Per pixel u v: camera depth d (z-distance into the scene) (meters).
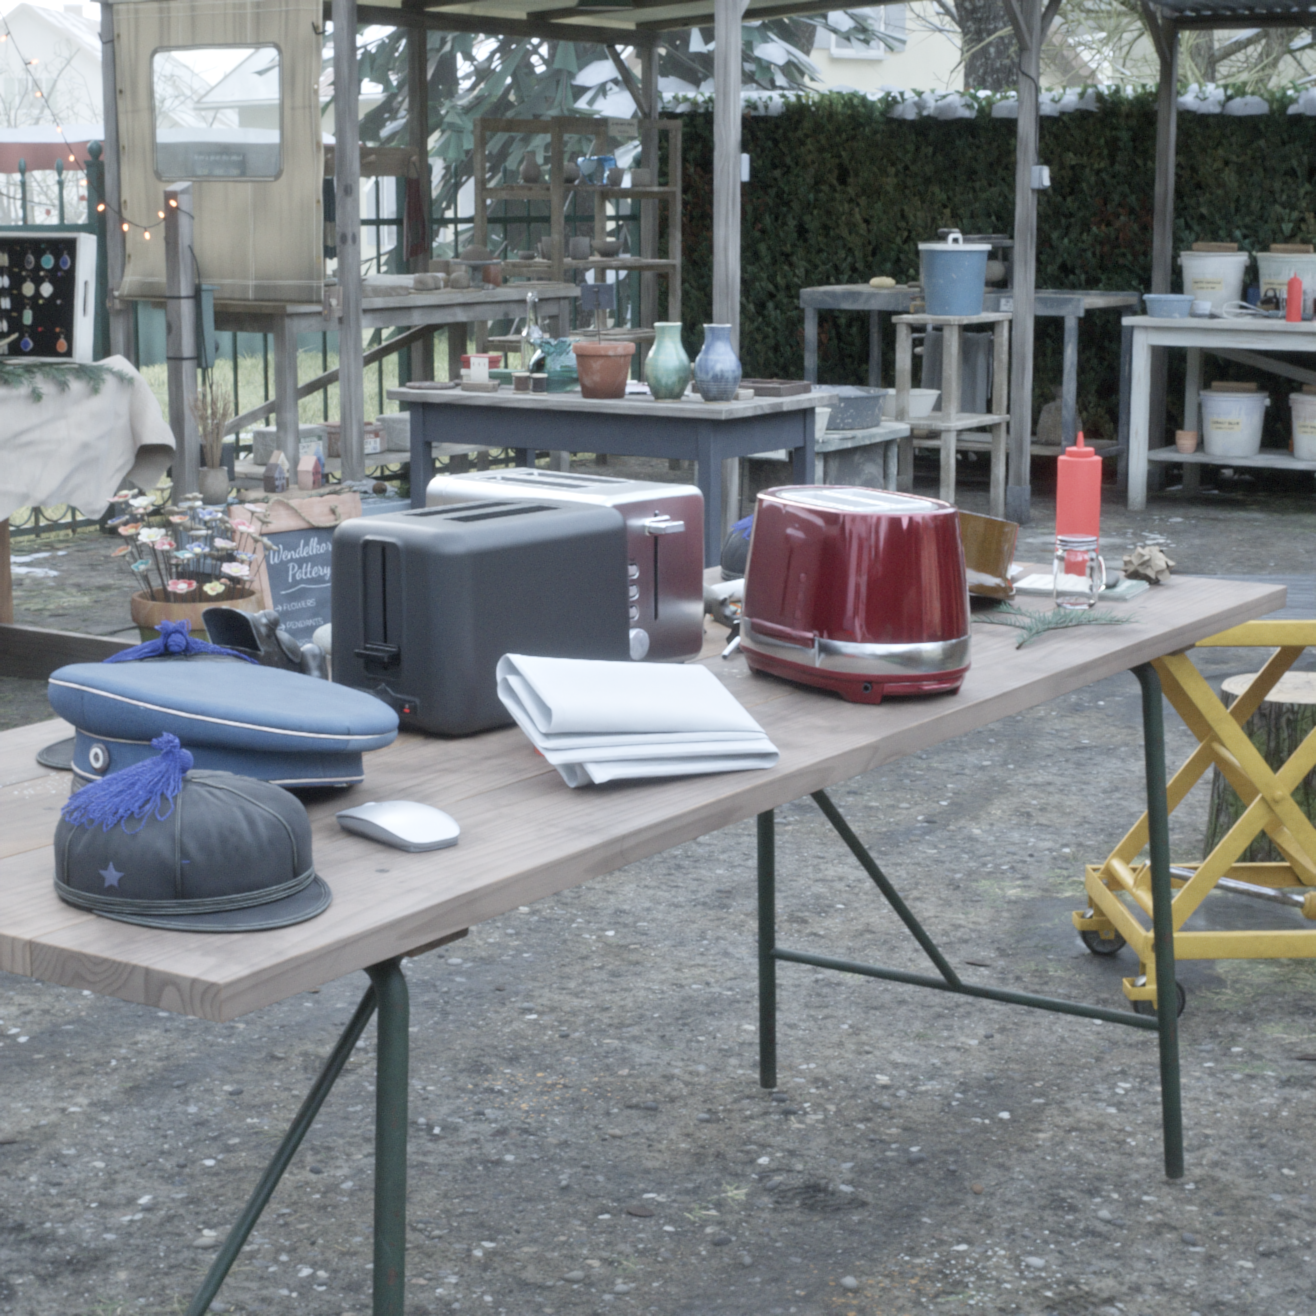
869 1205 3.221
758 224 11.918
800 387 6.278
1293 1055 3.779
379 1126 1.916
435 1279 3.000
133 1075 3.685
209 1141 3.431
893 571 2.497
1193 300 10.235
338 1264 3.041
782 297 11.871
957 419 9.413
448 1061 3.749
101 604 7.825
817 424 8.565
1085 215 10.971
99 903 1.792
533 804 2.119
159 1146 3.413
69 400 6.213
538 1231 3.139
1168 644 2.963
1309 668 6.823
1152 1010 3.902
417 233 10.441
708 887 4.683
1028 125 9.410
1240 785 4.239
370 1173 3.322
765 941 3.539
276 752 2.035
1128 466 10.814
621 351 6.101
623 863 2.031
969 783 5.502
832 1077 3.685
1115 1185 3.286
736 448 6.066
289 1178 3.304
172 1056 3.766
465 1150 3.403
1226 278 10.168
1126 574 3.301
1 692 6.447
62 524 9.232
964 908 4.549
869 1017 3.951
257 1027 3.898
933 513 2.508
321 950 1.726
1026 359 9.561
